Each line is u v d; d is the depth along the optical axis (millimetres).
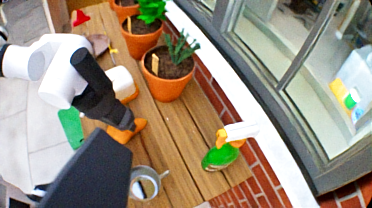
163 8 560
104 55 717
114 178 64
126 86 570
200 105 635
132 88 595
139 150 523
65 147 1229
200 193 482
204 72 746
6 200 261
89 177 56
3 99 1335
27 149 1142
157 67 509
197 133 576
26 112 1320
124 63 703
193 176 499
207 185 488
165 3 592
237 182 499
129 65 699
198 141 561
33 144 1179
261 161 561
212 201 1086
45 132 1260
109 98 369
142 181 471
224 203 923
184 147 545
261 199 599
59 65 259
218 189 483
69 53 273
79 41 288
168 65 562
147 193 454
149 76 510
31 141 1188
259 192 604
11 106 1316
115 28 827
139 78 669
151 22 636
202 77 773
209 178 500
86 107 332
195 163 521
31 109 1346
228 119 685
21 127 1230
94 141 69
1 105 1294
